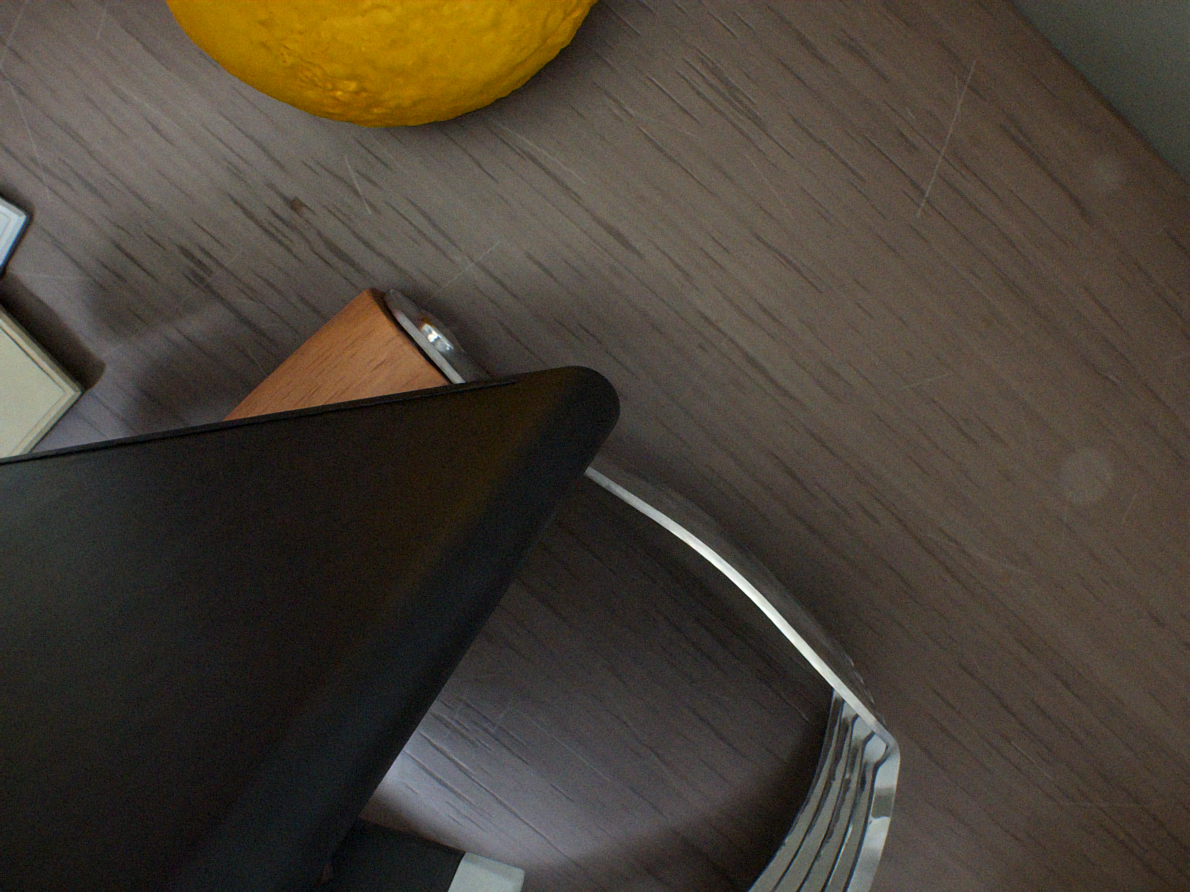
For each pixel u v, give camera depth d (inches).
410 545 3.91
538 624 8.42
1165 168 7.96
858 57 7.78
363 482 4.55
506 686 8.49
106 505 5.22
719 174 7.90
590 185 7.89
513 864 8.74
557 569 8.35
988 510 8.35
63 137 7.75
